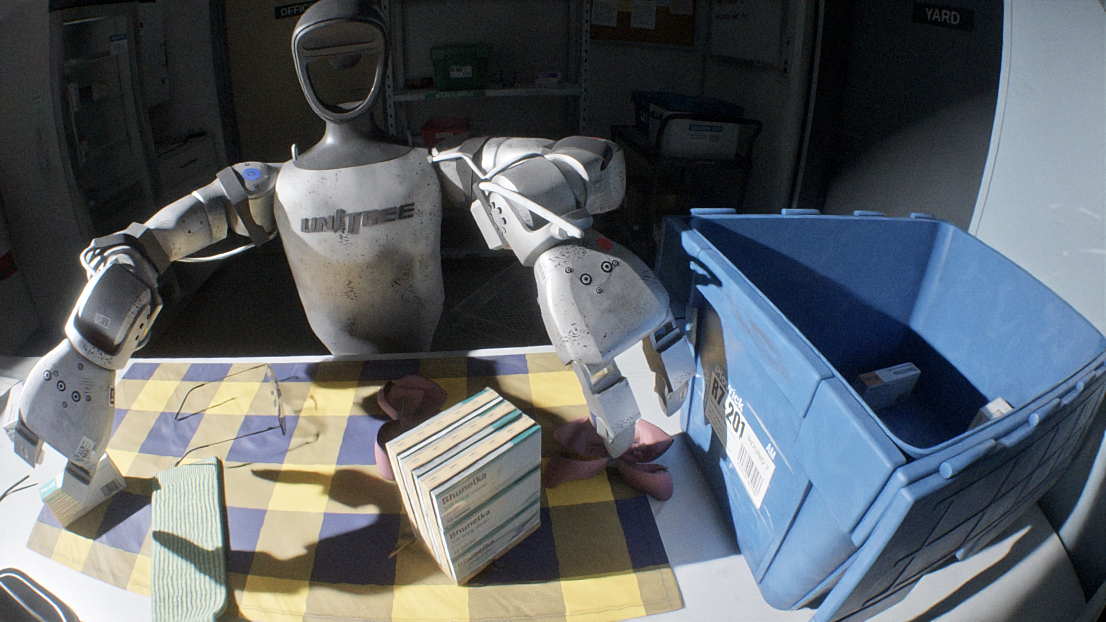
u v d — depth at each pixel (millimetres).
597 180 424
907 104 1328
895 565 172
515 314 2350
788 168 1884
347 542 348
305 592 302
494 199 336
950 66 1078
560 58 2557
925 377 469
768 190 2143
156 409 459
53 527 278
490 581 327
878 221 423
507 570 335
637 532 366
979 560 277
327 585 311
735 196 2482
